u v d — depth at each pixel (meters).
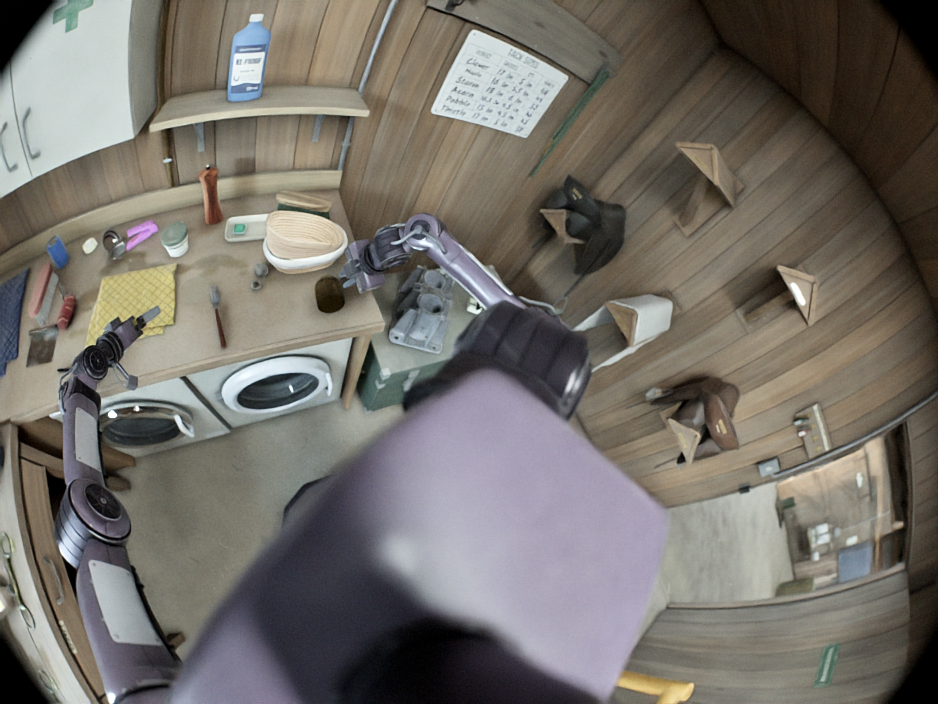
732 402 1.183
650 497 0.151
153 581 0.675
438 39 0.644
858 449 3.656
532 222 1.878
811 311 0.611
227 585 0.884
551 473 0.129
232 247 0.749
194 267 0.664
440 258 0.540
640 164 1.427
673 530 2.185
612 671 0.088
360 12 0.470
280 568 0.070
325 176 0.963
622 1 0.552
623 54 0.817
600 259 1.684
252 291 0.728
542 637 0.090
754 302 1.105
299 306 0.777
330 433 1.481
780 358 1.049
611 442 2.056
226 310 0.670
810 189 0.706
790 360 1.002
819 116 0.473
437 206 1.422
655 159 1.342
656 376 1.694
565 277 2.106
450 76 0.791
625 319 1.276
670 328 1.563
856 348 0.674
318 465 1.379
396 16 0.522
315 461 1.381
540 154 1.328
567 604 0.101
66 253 0.383
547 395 0.198
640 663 1.265
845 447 0.716
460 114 0.965
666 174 1.324
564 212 1.381
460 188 1.368
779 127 0.706
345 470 0.099
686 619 1.434
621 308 1.271
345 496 0.091
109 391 0.425
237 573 0.940
